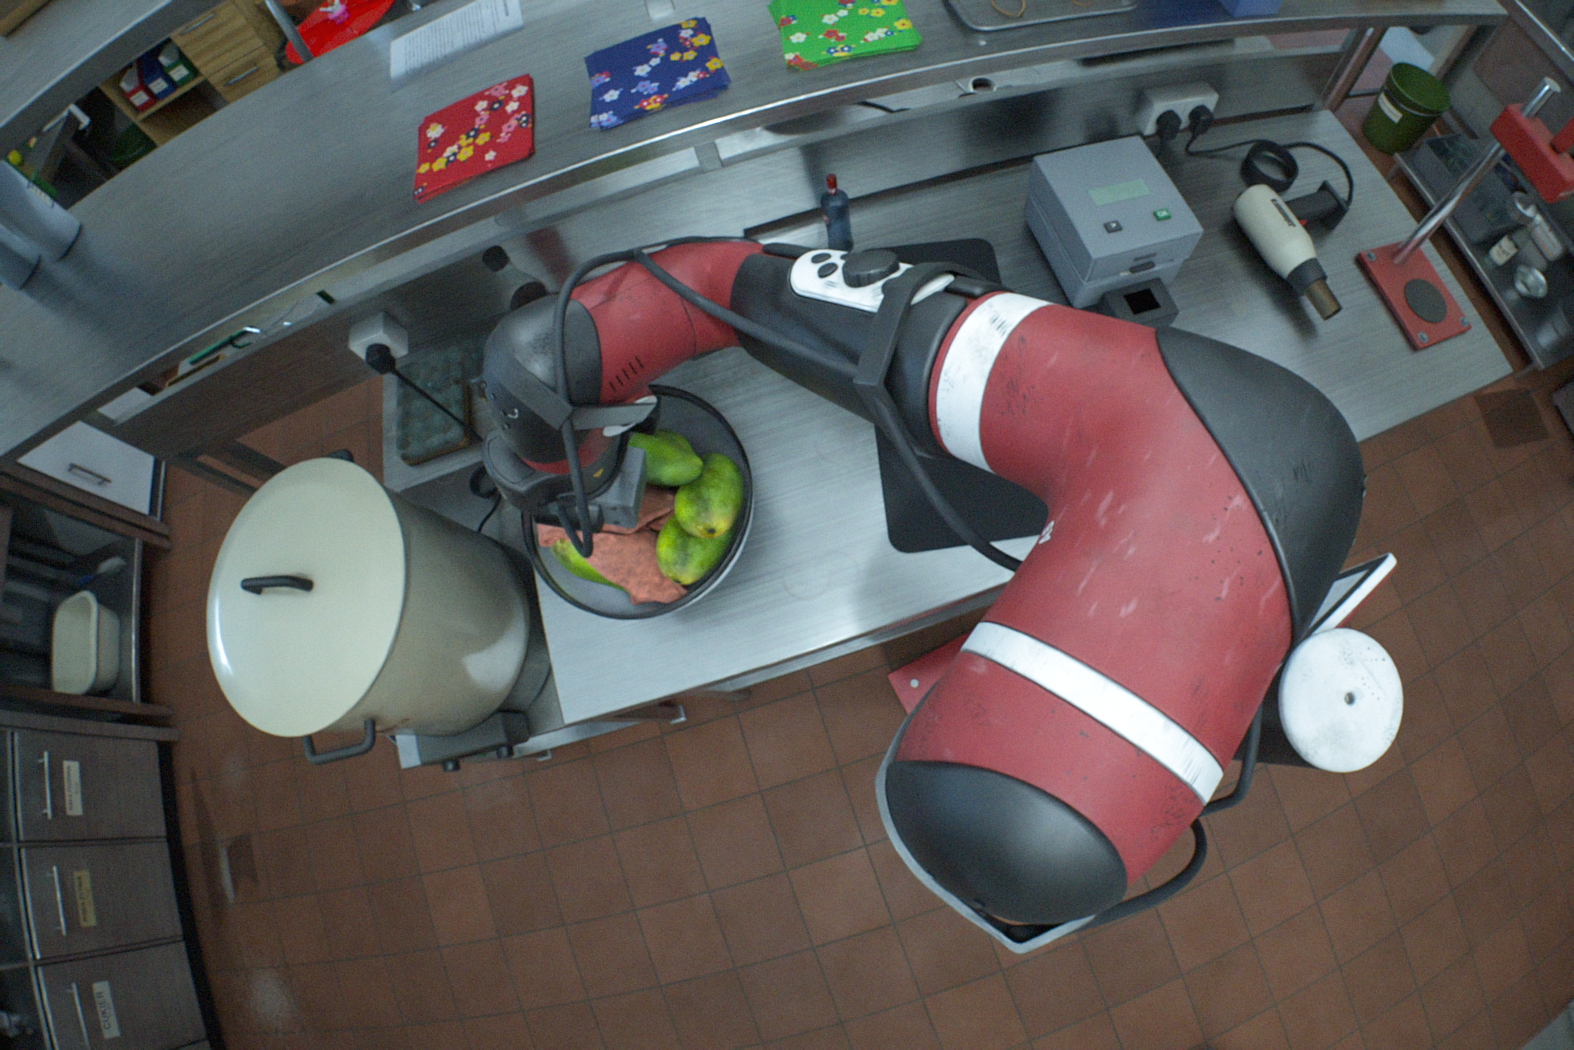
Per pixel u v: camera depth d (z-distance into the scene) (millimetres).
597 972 1369
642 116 607
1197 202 1103
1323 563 217
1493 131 764
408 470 1631
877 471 923
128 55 288
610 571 721
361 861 1423
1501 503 1827
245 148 626
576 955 1382
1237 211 1051
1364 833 1494
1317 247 1076
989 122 1009
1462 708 1603
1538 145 704
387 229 563
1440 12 727
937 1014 1360
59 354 521
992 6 666
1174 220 909
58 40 288
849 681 1655
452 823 1484
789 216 1084
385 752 1539
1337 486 221
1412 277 1044
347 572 726
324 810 1464
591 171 598
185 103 1956
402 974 1318
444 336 1009
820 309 369
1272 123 1187
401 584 741
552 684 1120
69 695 1151
